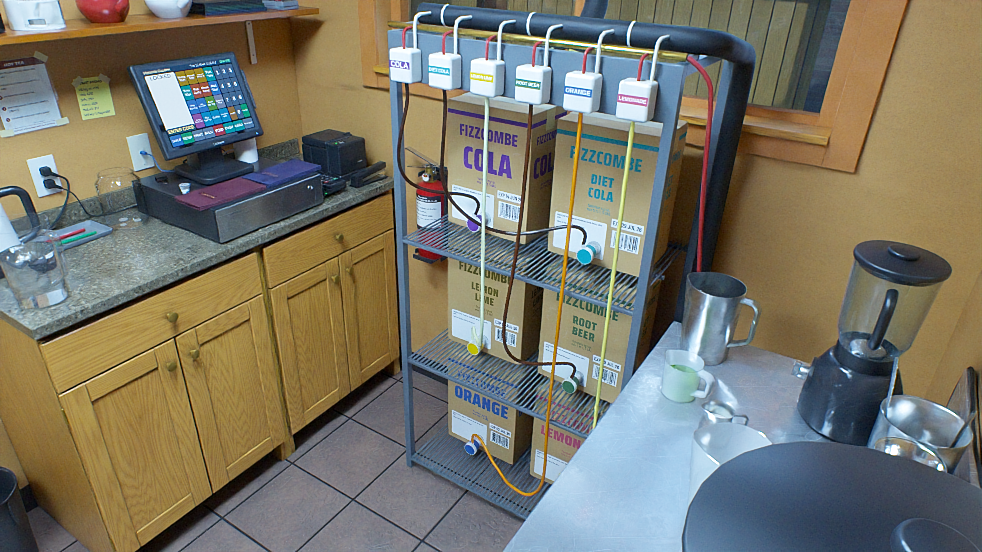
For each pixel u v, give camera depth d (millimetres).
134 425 1768
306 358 2290
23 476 2085
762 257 1814
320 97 2536
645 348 1969
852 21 1547
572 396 2038
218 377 1972
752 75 1560
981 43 1375
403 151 1794
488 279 2009
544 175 1844
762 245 1801
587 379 1943
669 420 1261
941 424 1068
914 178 1538
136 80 1828
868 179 1593
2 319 1539
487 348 2131
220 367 1968
